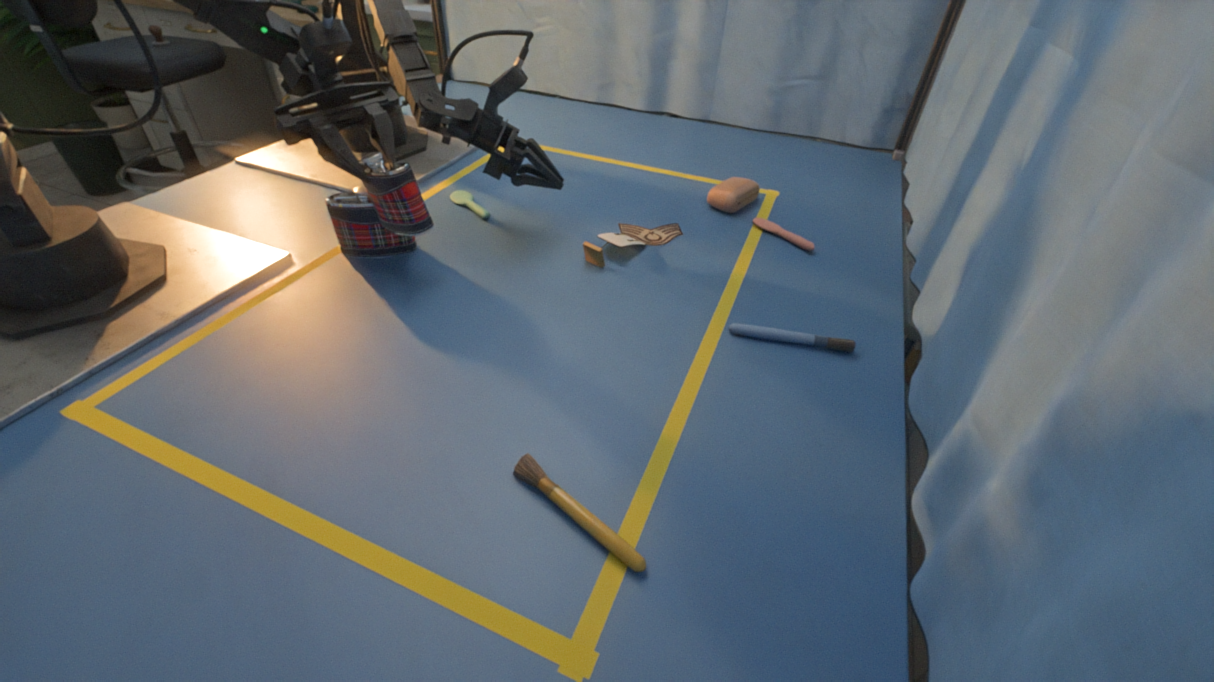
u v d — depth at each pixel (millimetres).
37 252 620
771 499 498
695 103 1306
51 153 2752
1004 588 324
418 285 745
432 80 754
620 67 1336
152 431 536
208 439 531
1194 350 231
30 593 413
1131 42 356
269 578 427
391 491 492
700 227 901
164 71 1650
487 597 421
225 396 575
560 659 389
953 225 696
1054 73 494
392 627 402
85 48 1708
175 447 522
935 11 1040
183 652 385
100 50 1702
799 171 1100
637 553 441
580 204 953
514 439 543
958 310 525
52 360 596
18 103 2609
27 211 610
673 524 475
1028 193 442
